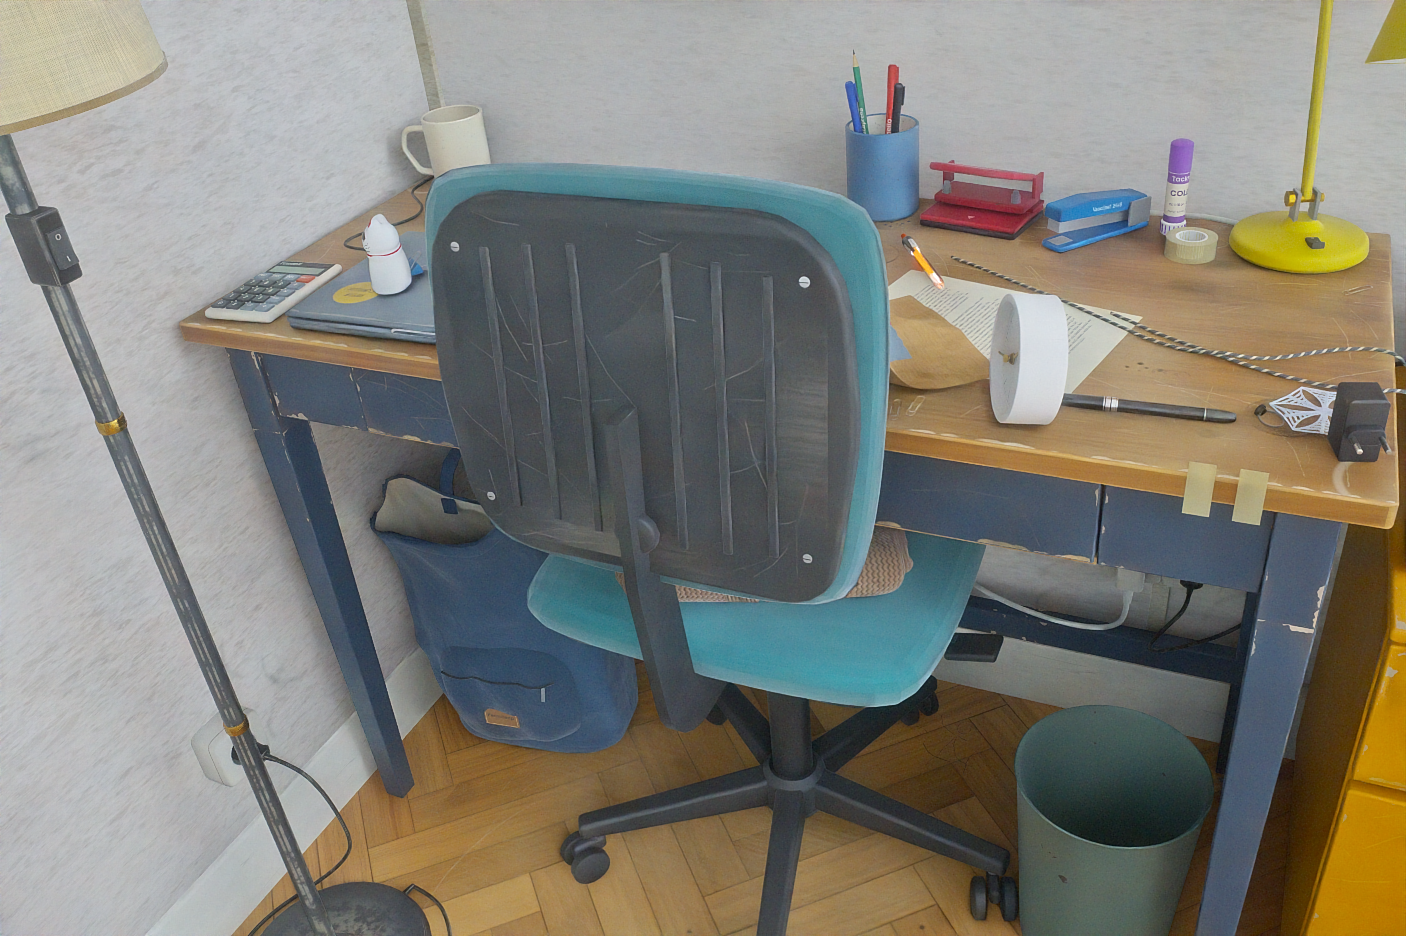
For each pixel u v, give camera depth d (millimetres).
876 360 862
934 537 1237
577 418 978
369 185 1538
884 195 1307
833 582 960
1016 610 1584
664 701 1089
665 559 1004
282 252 1420
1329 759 1159
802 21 1351
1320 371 978
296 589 1533
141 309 1251
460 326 988
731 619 1159
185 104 1260
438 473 1770
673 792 1502
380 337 1184
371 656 1549
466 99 1597
